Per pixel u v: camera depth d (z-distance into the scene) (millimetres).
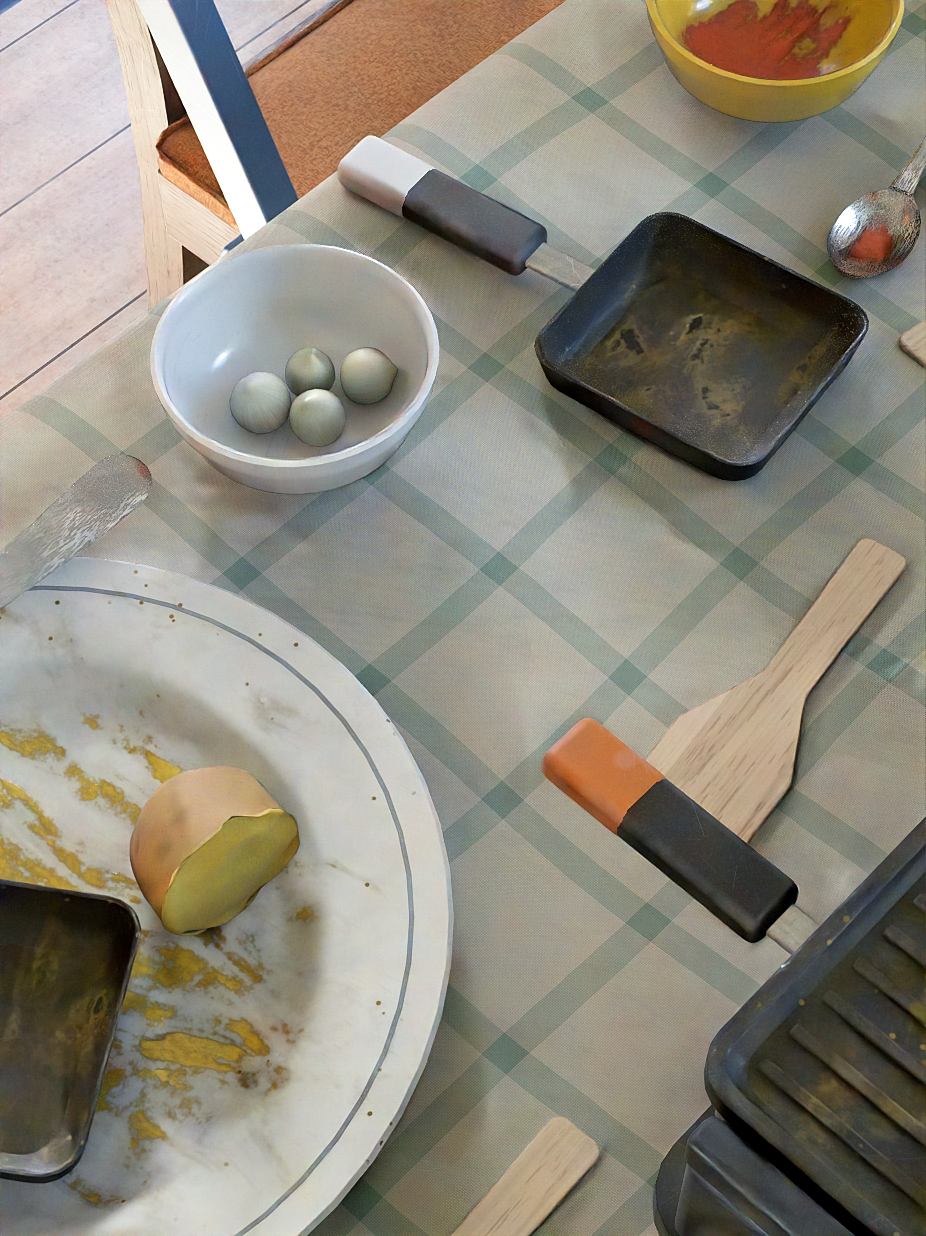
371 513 786
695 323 828
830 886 708
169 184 1313
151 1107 662
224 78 1076
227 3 2010
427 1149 663
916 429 804
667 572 771
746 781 724
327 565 774
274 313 805
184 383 783
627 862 713
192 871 668
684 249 840
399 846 693
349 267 793
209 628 736
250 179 1101
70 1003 676
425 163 847
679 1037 682
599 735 672
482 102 883
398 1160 662
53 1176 633
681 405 807
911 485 791
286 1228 628
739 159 874
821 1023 583
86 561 747
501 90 886
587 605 764
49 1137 653
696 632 758
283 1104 652
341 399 797
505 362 821
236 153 1093
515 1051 680
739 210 860
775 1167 558
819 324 822
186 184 1281
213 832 664
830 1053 576
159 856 670
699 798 721
